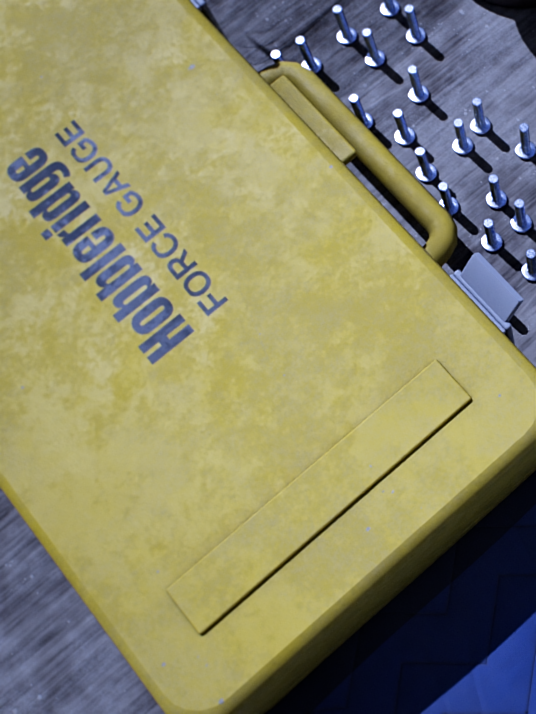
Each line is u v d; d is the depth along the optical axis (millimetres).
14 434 399
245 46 588
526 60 579
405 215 552
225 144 434
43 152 436
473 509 405
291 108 444
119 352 408
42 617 495
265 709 415
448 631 433
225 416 398
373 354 404
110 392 403
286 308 411
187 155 433
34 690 484
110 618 376
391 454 389
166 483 391
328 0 596
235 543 381
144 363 406
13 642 492
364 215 422
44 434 398
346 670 426
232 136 435
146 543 384
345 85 578
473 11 590
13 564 503
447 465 389
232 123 437
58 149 436
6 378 406
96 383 404
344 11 593
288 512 384
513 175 557
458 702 426
